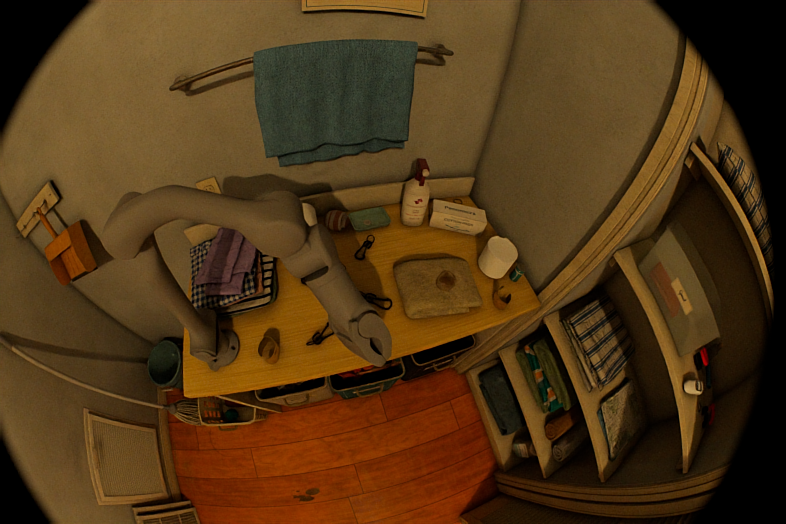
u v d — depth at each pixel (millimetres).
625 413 484
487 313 671
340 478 1098
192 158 537
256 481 1035
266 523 888
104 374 725
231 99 450
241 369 561
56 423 262
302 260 348
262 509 939
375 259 758
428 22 385
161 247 736
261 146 600
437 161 819
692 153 123
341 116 500
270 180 707
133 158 432
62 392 378
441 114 655
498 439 1114
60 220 372
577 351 614
